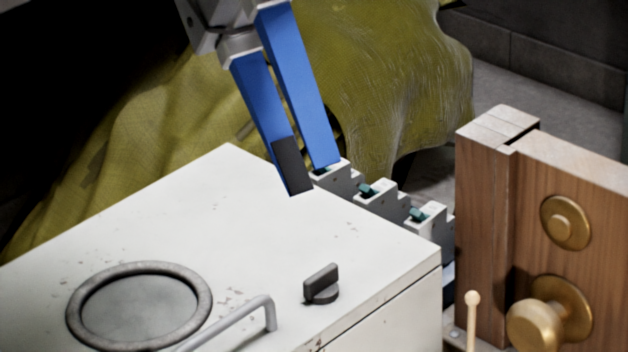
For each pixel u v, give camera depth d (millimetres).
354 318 1096
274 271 1135
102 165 2577
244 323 1081
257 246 1165
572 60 3077
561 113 3056
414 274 1135
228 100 2495
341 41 2473
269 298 1054
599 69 3033
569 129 2999
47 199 2651
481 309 1209
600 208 1074
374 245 1158
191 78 2566
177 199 1230
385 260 1139
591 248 1100
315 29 2494
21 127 2661
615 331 1121
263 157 2485
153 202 1228
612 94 3037
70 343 1072
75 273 1147
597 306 1123
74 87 2720
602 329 1130
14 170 2686
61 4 2624
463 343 1224
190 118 2539
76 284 1134
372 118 2481
